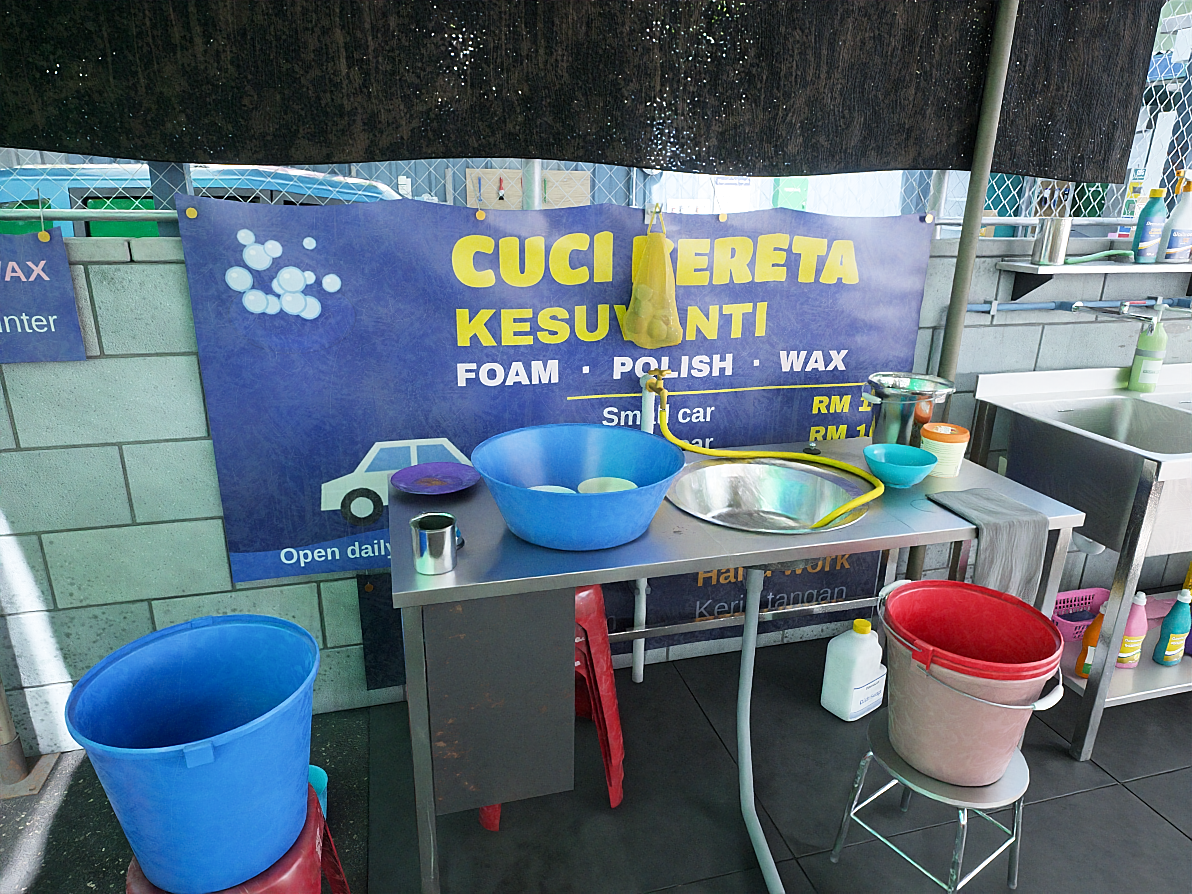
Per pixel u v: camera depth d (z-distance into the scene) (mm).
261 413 1838
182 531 1893
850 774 1956
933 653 1369
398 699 2203
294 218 1733
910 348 2275
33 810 1807
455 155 1762
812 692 2277
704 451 1975
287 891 1167
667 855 1708
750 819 1759
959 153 2089
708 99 1848
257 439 1857
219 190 3496
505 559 1443
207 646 1290
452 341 1905
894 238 2150
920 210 9211
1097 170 2189
